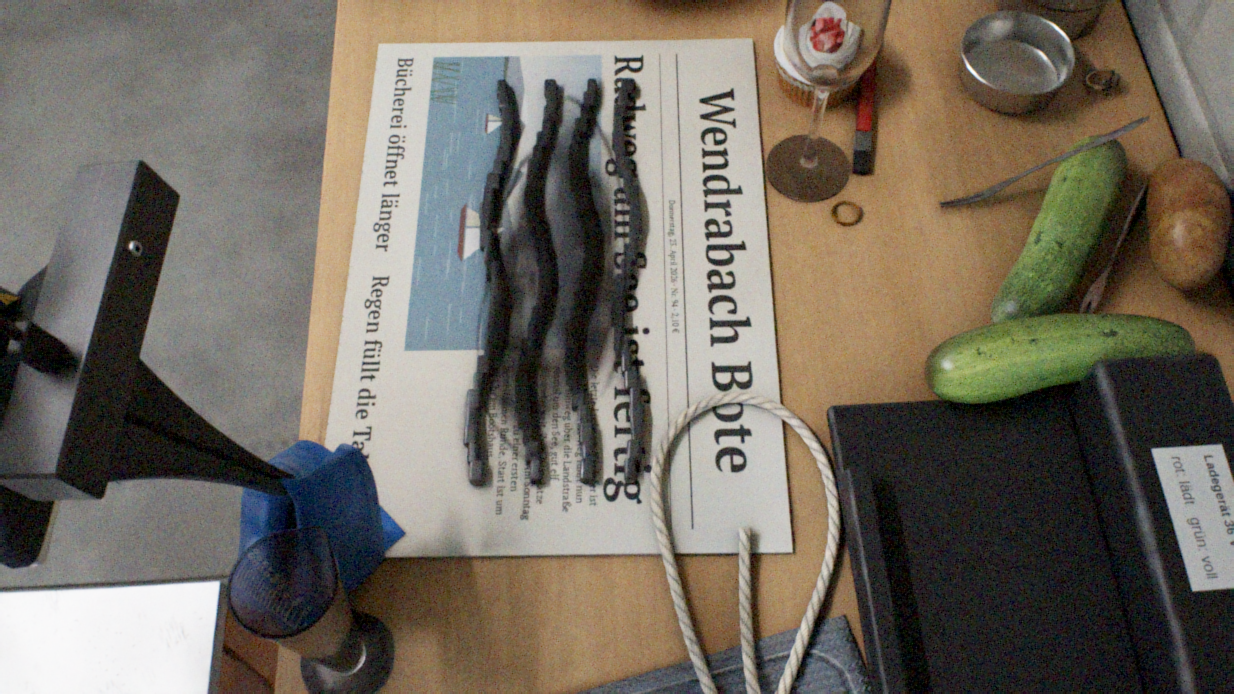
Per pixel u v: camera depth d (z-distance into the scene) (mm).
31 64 2054
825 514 673
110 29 2091
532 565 661
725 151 804
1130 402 640
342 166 807
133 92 2014
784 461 686
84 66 2047
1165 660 583
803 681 623
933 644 619
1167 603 586
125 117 1986
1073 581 635
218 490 1641
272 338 1763
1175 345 683
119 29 2090
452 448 695
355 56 857
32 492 394
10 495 448
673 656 634
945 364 665
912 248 764
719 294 746
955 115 819
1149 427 633
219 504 1630
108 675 710
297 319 1779
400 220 779
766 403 698
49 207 1894
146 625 726
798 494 679
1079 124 813
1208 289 744
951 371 663
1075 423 684
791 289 750
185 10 2109
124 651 718
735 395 701
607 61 847
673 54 849
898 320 737
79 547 1602
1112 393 644
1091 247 720
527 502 676
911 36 857
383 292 751
